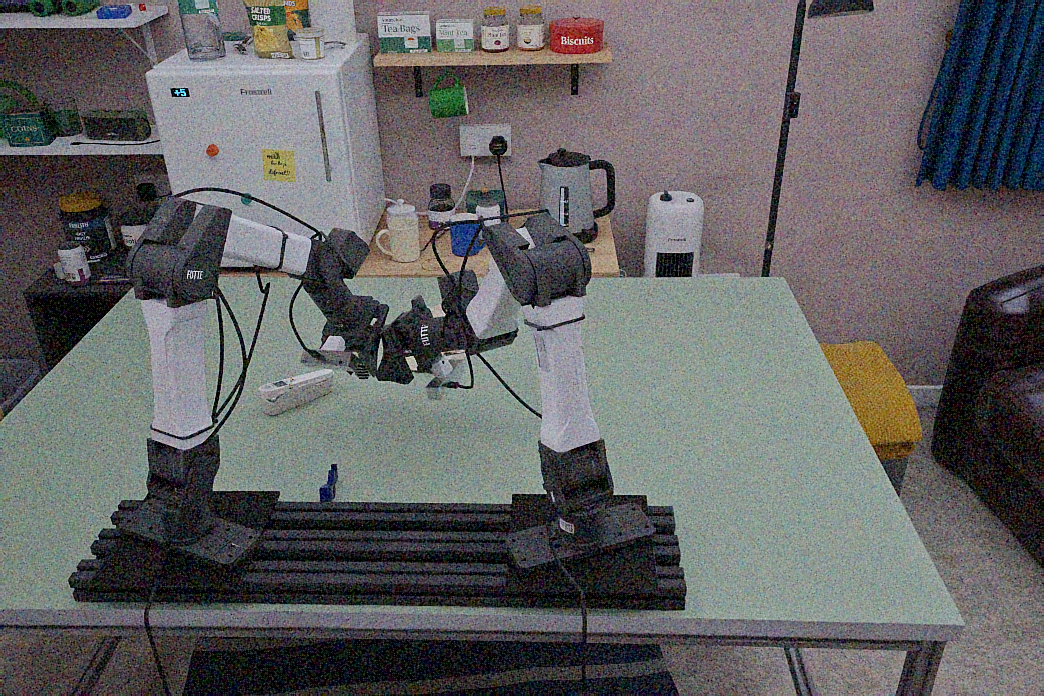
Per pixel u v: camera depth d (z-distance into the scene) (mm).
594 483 1200
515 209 2696
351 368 1398
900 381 2390
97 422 1580
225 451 1495
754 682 2035
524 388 1649
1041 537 2287
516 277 1082
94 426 1569
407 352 1525
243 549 1202
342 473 1436
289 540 1249
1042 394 2302
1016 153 2492
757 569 1229
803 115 2539
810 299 2826
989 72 2379
